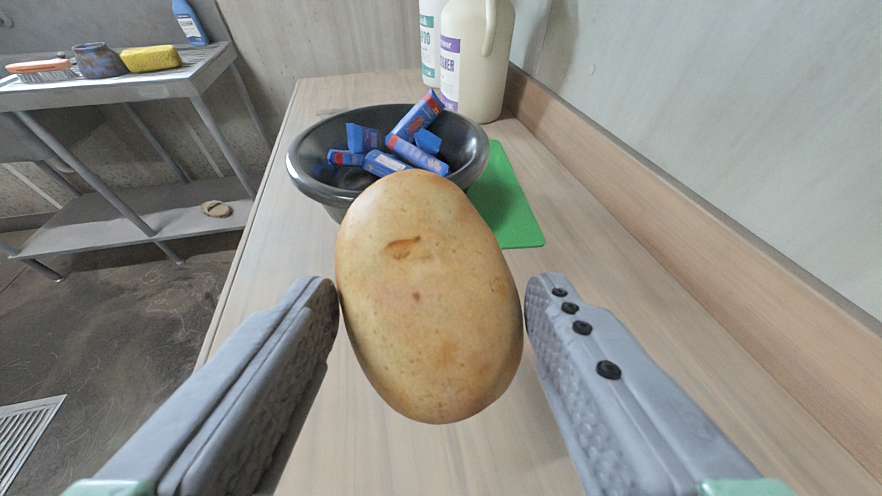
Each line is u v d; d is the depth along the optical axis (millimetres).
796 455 245
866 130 221
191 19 1247
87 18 1241
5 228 1838
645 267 385
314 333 93
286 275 391
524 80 647
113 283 1546
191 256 1667
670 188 355
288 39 1432
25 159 1140
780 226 278
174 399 57
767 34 265
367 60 1558
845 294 245
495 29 537
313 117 748
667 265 376
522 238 422
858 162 227
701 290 339
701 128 330
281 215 479
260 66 1488
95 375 1213
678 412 52
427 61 832
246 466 59
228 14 1327
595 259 396
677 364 298
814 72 242
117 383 1188
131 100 1022
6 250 1368
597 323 74
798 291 257
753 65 278
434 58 813
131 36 1305
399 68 1615
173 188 1758
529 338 107
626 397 56
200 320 1378
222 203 1576
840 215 240
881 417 224
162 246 1515
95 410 1121
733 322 312
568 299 86
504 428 262
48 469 999
